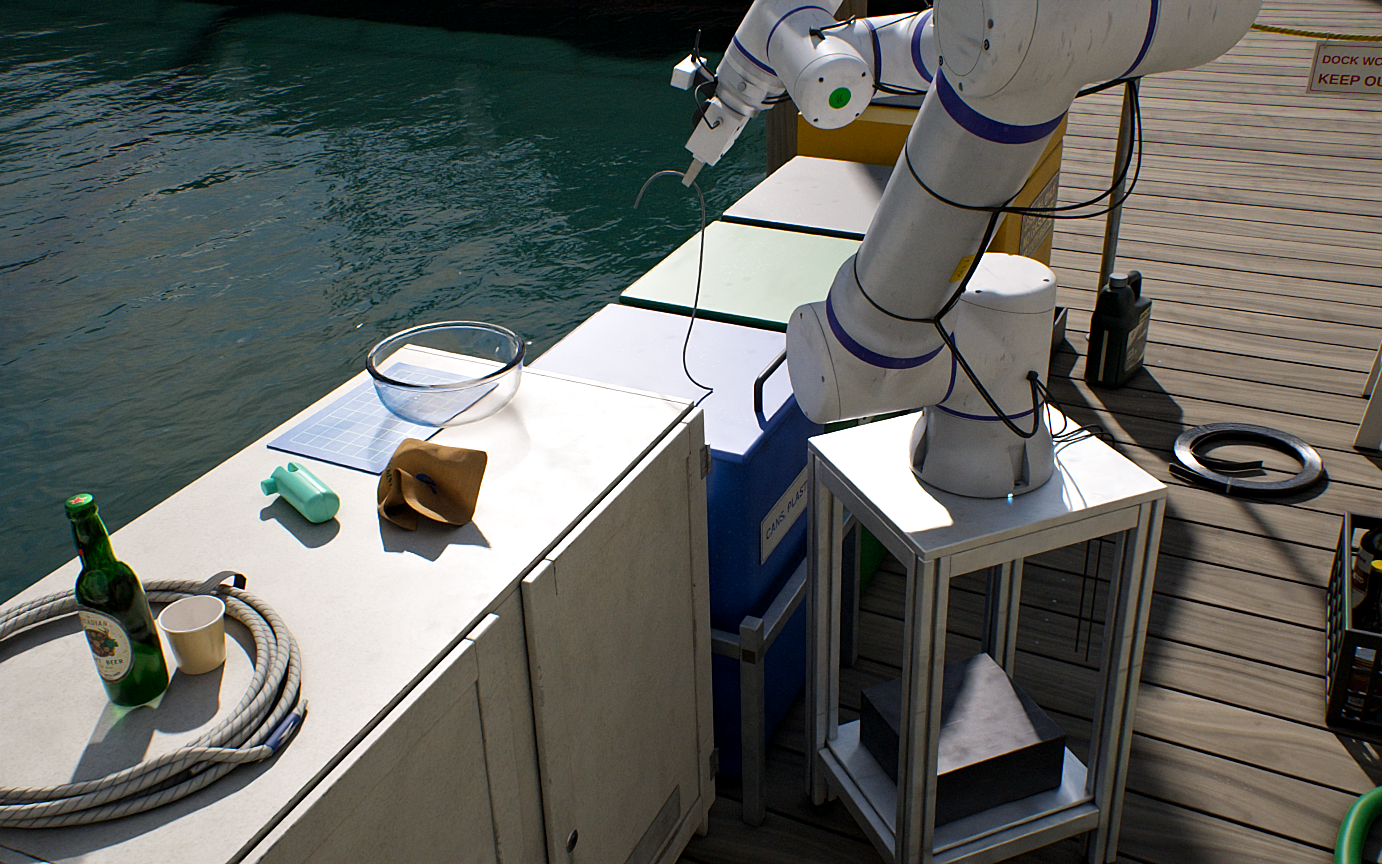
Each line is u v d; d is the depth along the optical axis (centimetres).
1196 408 353.6
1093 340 360.6
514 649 160.3
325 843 132.4
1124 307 352.6
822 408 177.2
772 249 273.3
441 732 147.1
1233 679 262.9
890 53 180.7
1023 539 183.8
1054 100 130.7
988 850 209.5
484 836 160.0
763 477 215.6
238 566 161.2
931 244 150.5
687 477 193.2
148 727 137.7
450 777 150.6
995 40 122.5
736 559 216.6
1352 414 348.5
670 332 241.2
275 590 156.7
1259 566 293.9
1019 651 271.0
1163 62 129.8
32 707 141.2
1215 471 327.1
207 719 138.3
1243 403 355.1
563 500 171.3
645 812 202.5
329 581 157.9
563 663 169.6
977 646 272.6
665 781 207.4
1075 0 122.8
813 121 179.6
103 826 126.7
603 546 173.4
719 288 257.3
